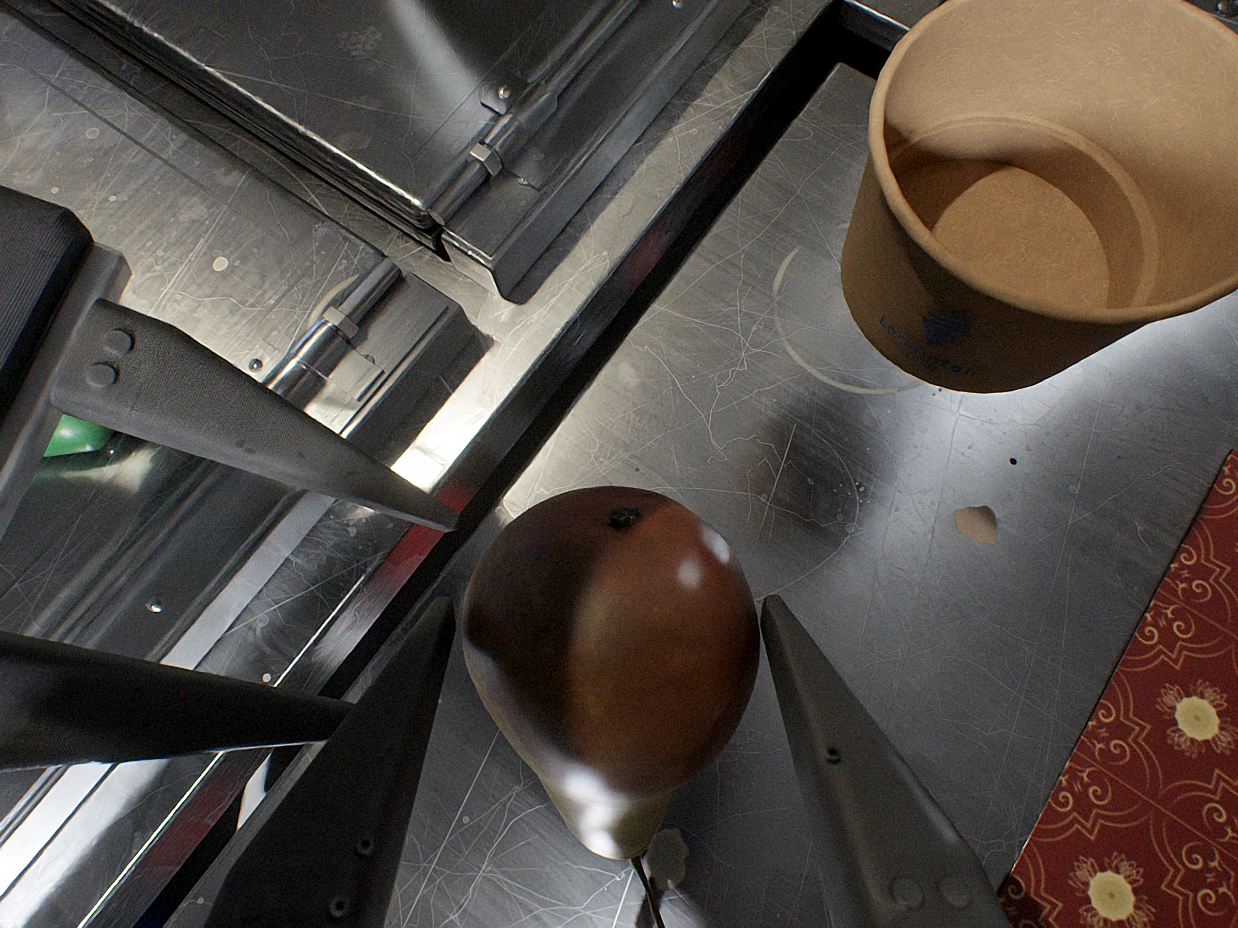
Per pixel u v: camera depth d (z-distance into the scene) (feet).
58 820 0.831
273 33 1.034
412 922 0.805
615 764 0.478
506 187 0.970
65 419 0.807
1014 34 0.596
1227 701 0.838
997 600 0.882
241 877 0.342
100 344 0.429
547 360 1.006
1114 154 0.644
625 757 0.475
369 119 0.988
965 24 0.574
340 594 0.909
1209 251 0.556
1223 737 0.828
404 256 1.042
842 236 1.029
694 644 0.472
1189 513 0.904
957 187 0.703
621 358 0.987
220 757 0.862
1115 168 0.648
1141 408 0.944
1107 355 0.966
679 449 0.948
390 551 0.928
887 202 0.512
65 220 0.421
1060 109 0.647
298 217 0.948
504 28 1.024
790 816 0.822
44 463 0.863
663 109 1.099
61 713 0.403
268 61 1.021
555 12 1.030
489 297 1.019
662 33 1.034
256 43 1.030
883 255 0.572
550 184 0.970
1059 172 0.685
